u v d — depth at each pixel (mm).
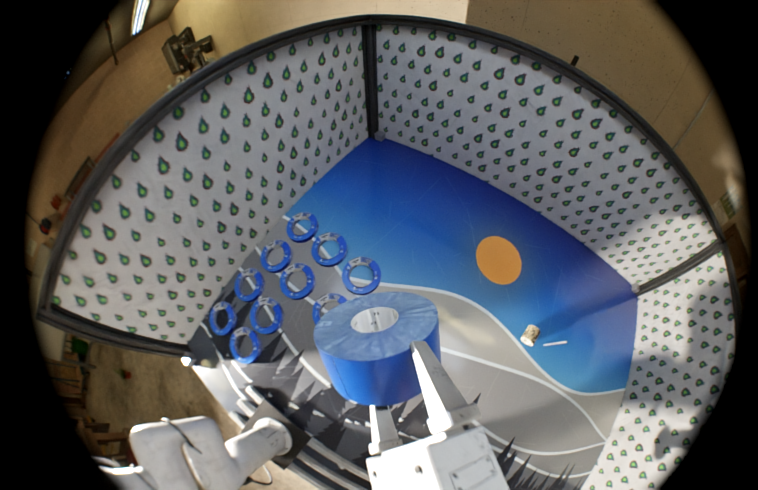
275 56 369
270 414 433
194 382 1105
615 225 542
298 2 900
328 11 950
